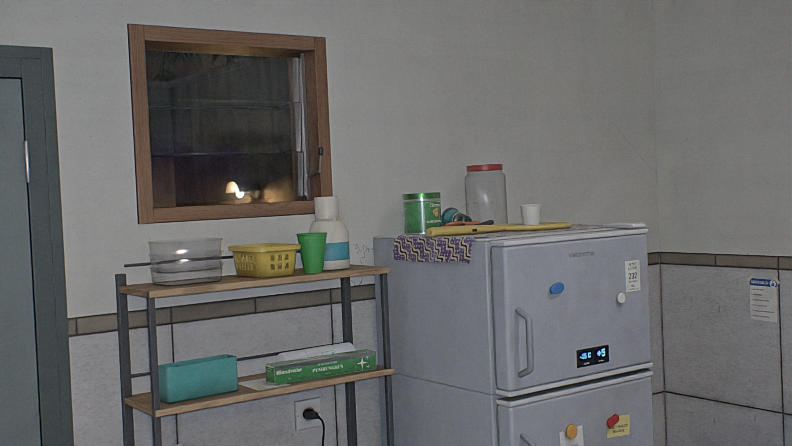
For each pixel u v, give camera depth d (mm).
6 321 2313
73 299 2413
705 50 3511
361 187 2917
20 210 2331
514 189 3284
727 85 3444
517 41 3289
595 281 2583
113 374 2473
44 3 2370
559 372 2505
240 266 2591
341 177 2875
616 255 2631
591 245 2574
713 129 3501
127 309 2420
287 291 2769
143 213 2509
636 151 3647
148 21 2524
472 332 2509
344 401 2884
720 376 3535
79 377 2423
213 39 2623
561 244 2508
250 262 2488
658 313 3725
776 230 3319
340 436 2876
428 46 3065
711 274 3542
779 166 3297
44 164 2363
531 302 2446
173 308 2567
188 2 2589
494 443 2468
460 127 3143
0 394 2306
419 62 3044
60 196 2387
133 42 2493
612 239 2622
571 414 2531
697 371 3616
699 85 3539
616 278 2631
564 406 2516
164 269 2552
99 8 2449
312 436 2820
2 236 2307
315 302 2824
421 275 2675
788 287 3296
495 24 3230
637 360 2683
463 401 2555
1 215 2305
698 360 3609
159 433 2262
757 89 3349
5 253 2311
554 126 3394
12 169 2320
